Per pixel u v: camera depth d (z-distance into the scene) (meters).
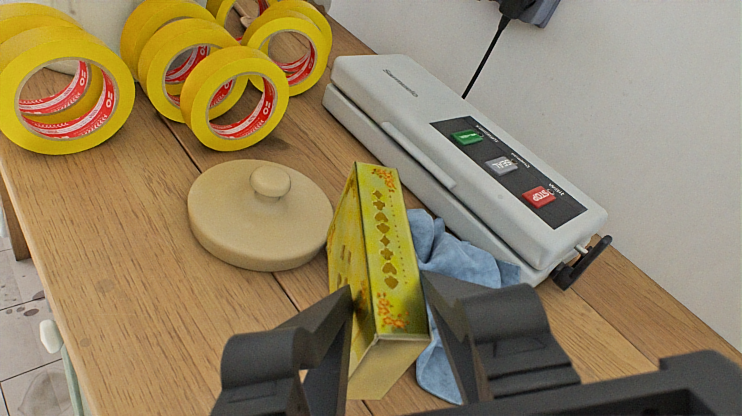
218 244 0.367
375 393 0.200
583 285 0.530
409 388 0.351
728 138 0.507
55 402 1.034
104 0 0.447
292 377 0.113
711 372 0.088
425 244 0.443
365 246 0.186
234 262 0.375
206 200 0.394
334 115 0.611
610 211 0.621
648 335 0.501
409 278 0.181
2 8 0.354
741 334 0.540
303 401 0.116
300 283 0.391
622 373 0.443
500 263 0.468
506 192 0.462
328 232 0.256
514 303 0.113
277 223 0.401
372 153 0.575
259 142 0.522
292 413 0.106
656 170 0.568
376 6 0.844
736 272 0.530
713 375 0.087
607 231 0.630
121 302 0.323
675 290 0.583
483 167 0.484
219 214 0.386
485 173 0.477
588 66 0.598
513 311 0.112
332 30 0.871
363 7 0.868
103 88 0.419
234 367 0.114
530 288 0.116
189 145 0.476
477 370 0.113
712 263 0.546
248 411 0.103
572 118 0.630
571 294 0.510
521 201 0.458
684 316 0.554
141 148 0.448
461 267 0.415
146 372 0.293
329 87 0.605
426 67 0.792
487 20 0.688
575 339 0.456
